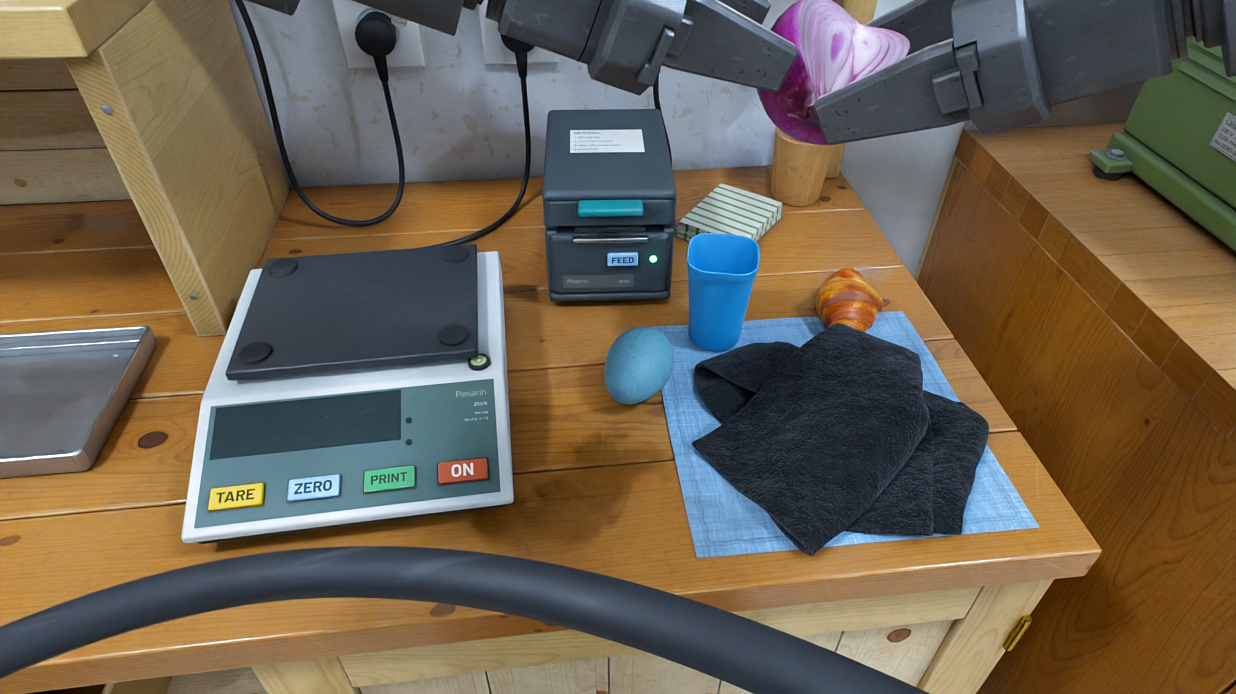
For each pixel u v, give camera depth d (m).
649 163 0.735
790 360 0.658
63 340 0.709
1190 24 0.283
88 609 0.079
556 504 0.592
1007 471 0.625
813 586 0.551
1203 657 0.698
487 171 0.980
